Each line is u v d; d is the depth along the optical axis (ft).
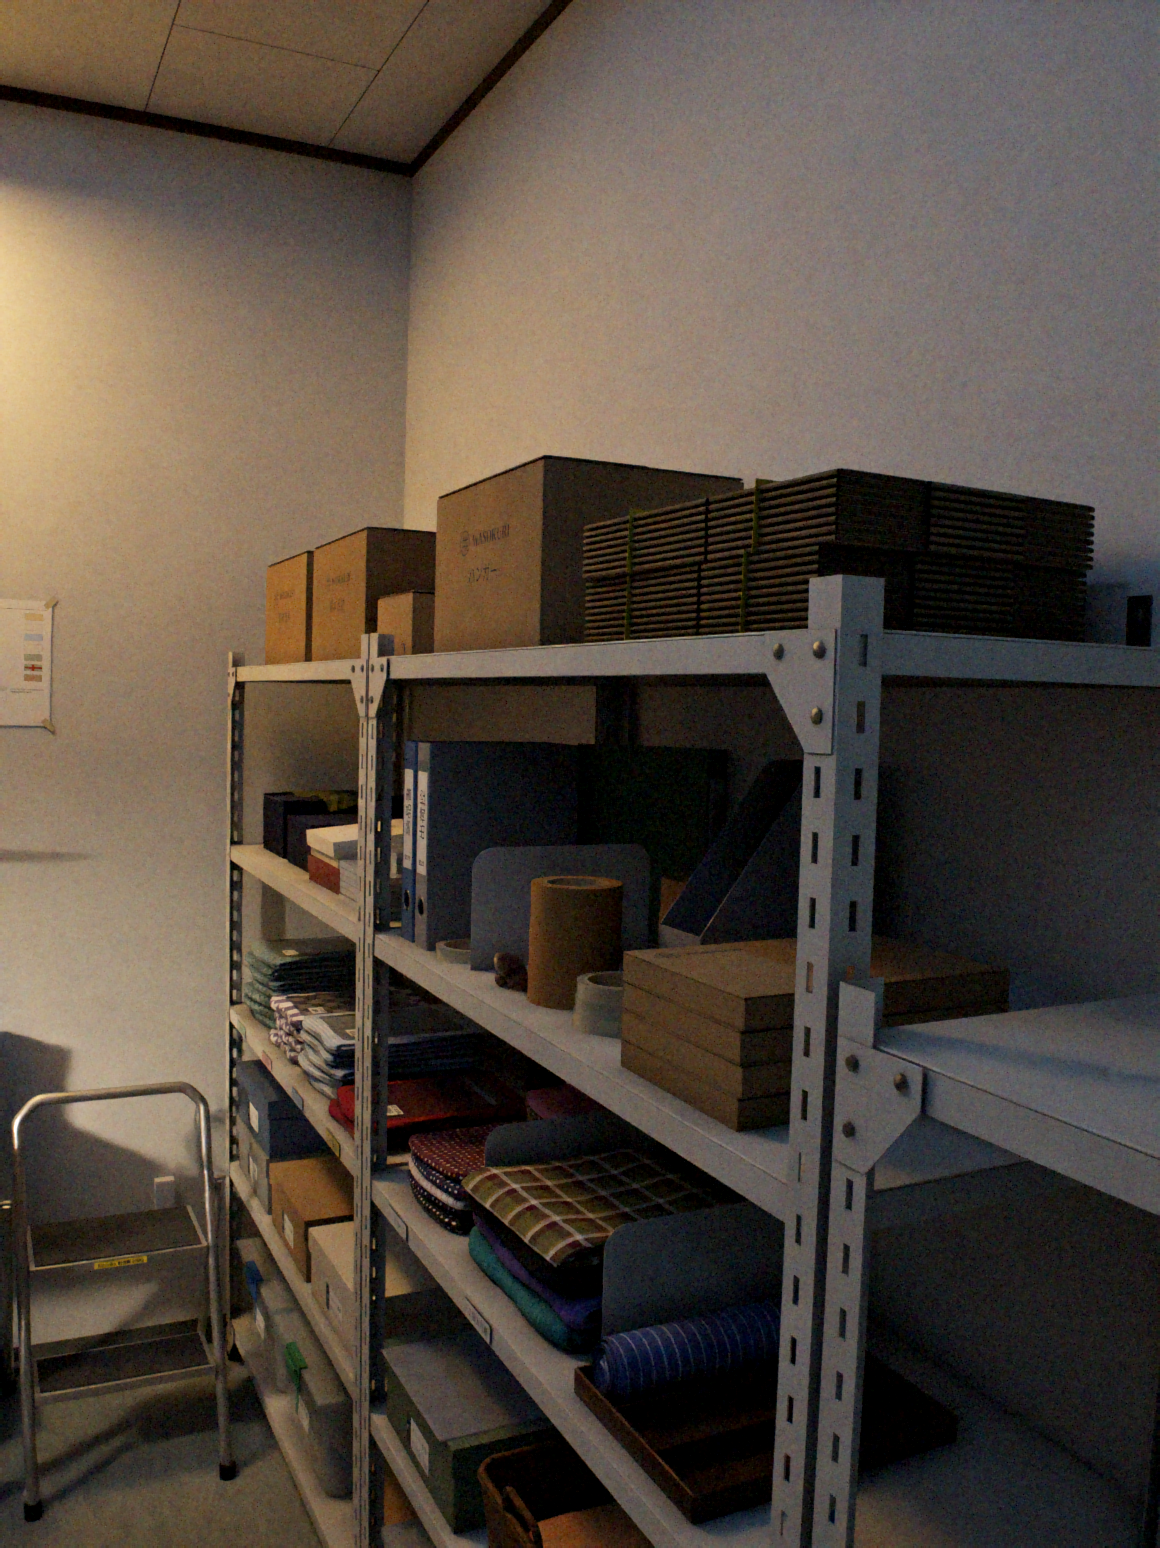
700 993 3.816
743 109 6.142
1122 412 4.114
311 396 10.522
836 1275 3.042
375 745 6.474
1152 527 4.013
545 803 6.395
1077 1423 4.255
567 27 7.972
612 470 5.301
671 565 4.250
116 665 9.965
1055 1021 3.186
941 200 4.882
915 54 5.001
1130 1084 2.646
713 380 6.408
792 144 5.775
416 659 5.918
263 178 10.230
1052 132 4.361
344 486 10.694
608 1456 4.172
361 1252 6.767
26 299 9.500
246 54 8.841
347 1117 7.277
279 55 8.855
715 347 6.390
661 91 6.877
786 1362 3.226
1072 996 4.314
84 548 9.805
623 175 7.283
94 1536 7.989
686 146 6.638
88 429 9.762
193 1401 9.673
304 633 8.861
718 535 4.027
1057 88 4.334
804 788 3.171
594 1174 5.644
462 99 9.511
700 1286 4.945
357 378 10.685
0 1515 8.139
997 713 4.641
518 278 8.680
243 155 10.147
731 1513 3.870
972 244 4.733
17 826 9.706
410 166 10.714
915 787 5.048
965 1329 4.762
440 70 9.057
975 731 4.744
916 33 4.993
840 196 5.458
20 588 9.615
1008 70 4.543
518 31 8.482
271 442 10.399
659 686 6.702
